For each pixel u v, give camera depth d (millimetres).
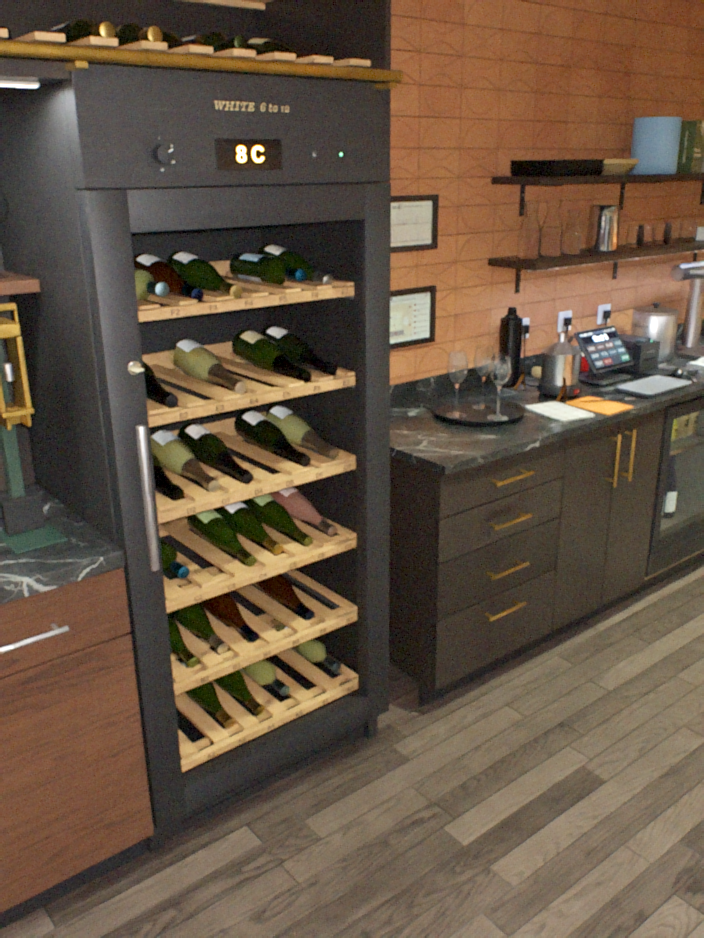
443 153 2993
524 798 2453
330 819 2382
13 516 1981
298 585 2848
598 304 3789
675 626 3357
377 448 2330
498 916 2068
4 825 1914
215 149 1809
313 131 1949
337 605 2636
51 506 2176
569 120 3359
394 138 2841
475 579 2761
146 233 2338
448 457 2572
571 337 3233
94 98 1626
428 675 2786
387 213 2141
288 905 2105
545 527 2934
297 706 2503
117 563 1915
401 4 2721
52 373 2045
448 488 2562
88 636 1925
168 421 1971
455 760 2615
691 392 3284
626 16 3413
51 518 2101
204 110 1771
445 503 2571
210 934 2028
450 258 3145
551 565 3018
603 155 3546
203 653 2323
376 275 2171
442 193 3038
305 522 2725
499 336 3349
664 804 2424
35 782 1936
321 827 2353
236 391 2138
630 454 3094
